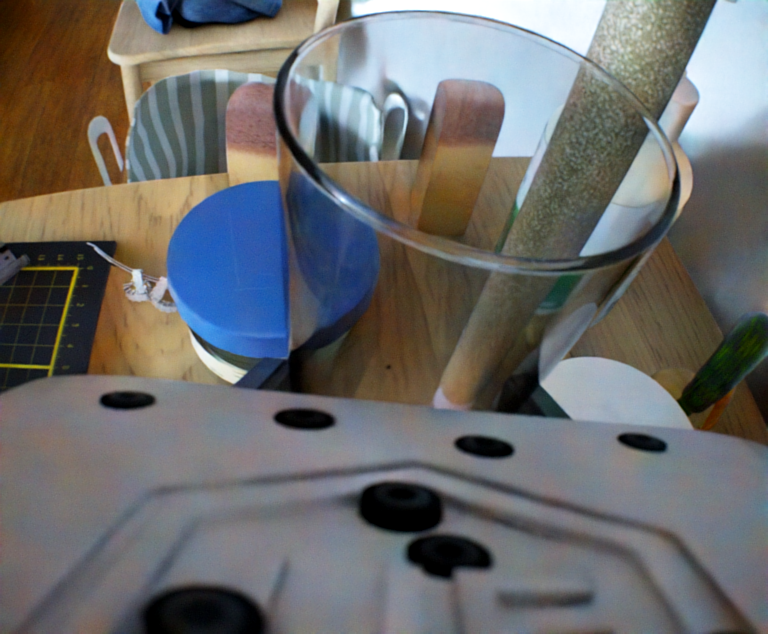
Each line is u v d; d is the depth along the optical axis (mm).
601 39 94
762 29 213
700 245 294
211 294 178
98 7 1797
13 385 200
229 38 897
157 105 752
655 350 254
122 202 263
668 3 79
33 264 233
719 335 266
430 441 53
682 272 287
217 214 198
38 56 1585
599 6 340
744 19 223
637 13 84
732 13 230
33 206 256
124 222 257
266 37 908
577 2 363
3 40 1650
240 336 172
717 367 190
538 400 119
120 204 263
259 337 172
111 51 851
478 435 55
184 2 820
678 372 241
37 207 256
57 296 226
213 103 810
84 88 1490
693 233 299
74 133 1372
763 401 256
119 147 1355
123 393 57
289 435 51
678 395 234
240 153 212
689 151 290
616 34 90
